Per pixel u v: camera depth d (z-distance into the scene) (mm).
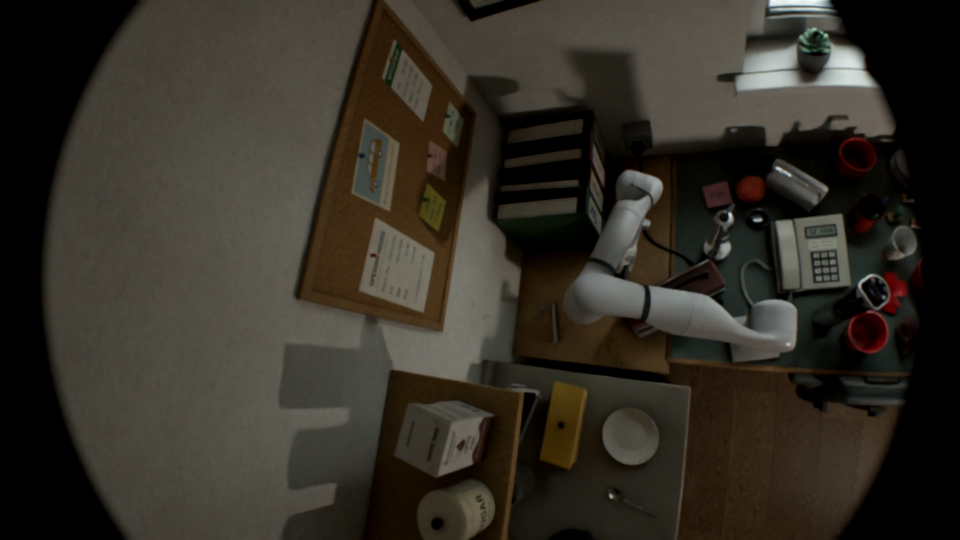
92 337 363
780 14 790
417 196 863
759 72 860
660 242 1227
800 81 806
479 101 1125
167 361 439
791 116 980
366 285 732
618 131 1213
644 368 1160
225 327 507
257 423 548
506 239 1315
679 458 924
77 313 349
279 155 573
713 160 1205
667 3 738
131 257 402
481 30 895
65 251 335
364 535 743
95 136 354
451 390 729
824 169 1038
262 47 532
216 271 495
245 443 530
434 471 542
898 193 914
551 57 951
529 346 1348
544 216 1092
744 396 1600
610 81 1001
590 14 803
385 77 757
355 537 721
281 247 583
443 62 954
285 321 592
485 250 1181
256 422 547
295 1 573
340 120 667
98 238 368
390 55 766
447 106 959
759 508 1460
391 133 782
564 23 840
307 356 629
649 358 1161
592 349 1247
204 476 474
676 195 1237
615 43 872
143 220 412
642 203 844
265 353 562
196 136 461
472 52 971
